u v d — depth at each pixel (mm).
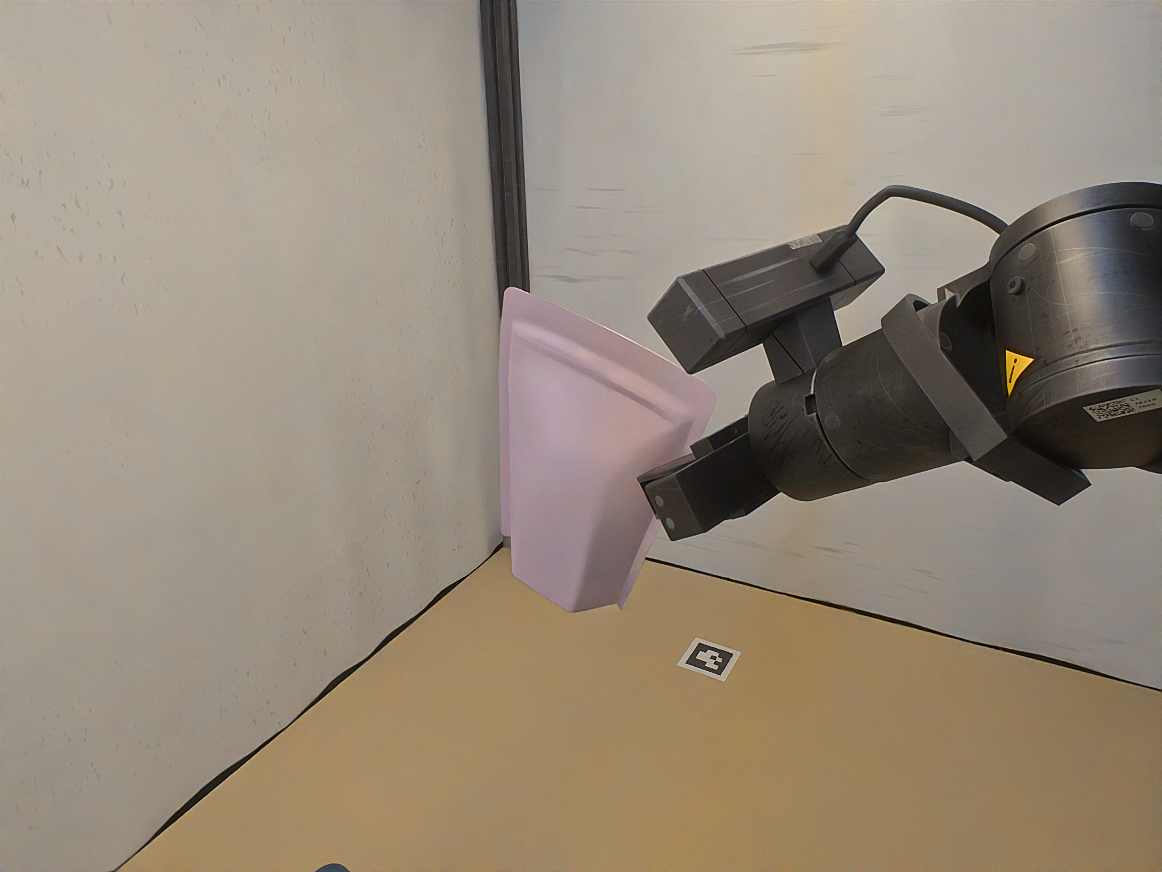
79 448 512
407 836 605
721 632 845
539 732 708
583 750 686
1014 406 222
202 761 649
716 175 776
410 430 823
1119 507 711
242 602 651
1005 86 637
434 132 771
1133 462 231
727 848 589
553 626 861
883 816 614
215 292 581
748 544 916
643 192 822
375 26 683
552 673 785
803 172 734
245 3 563
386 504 808
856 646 817
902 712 723
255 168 595
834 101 700
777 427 302
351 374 731
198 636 621
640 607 892
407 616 874
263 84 587
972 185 675
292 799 641
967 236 691
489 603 906
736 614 876
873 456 274
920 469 275
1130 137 609
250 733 686
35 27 445
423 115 752
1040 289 219
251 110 583
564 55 808
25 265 464
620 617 875
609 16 772
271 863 584
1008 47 627
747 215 776
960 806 622
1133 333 197
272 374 647
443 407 864
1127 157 614
